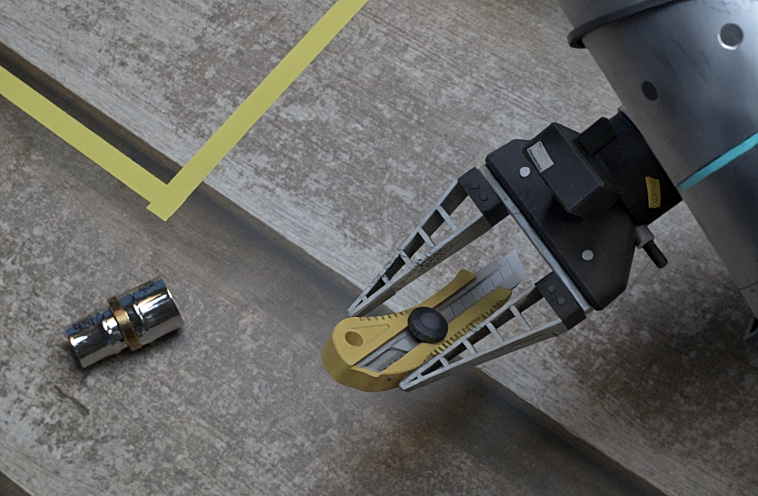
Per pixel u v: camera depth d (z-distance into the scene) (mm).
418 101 1191
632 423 1097
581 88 1198
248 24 1215
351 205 1158
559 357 1115
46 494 1070
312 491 1075
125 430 1089
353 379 947
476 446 1089
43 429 1088
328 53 1206
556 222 940
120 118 1182
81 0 1221
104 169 1166
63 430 1088
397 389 1104
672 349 1119
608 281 930
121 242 1143
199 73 1198
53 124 1179
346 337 959
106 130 1178
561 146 877
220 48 1206
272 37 1211
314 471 1080
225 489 1074
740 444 1092
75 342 1081
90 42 1207
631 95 646
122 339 1090
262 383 1104
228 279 1134
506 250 1146
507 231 1152
